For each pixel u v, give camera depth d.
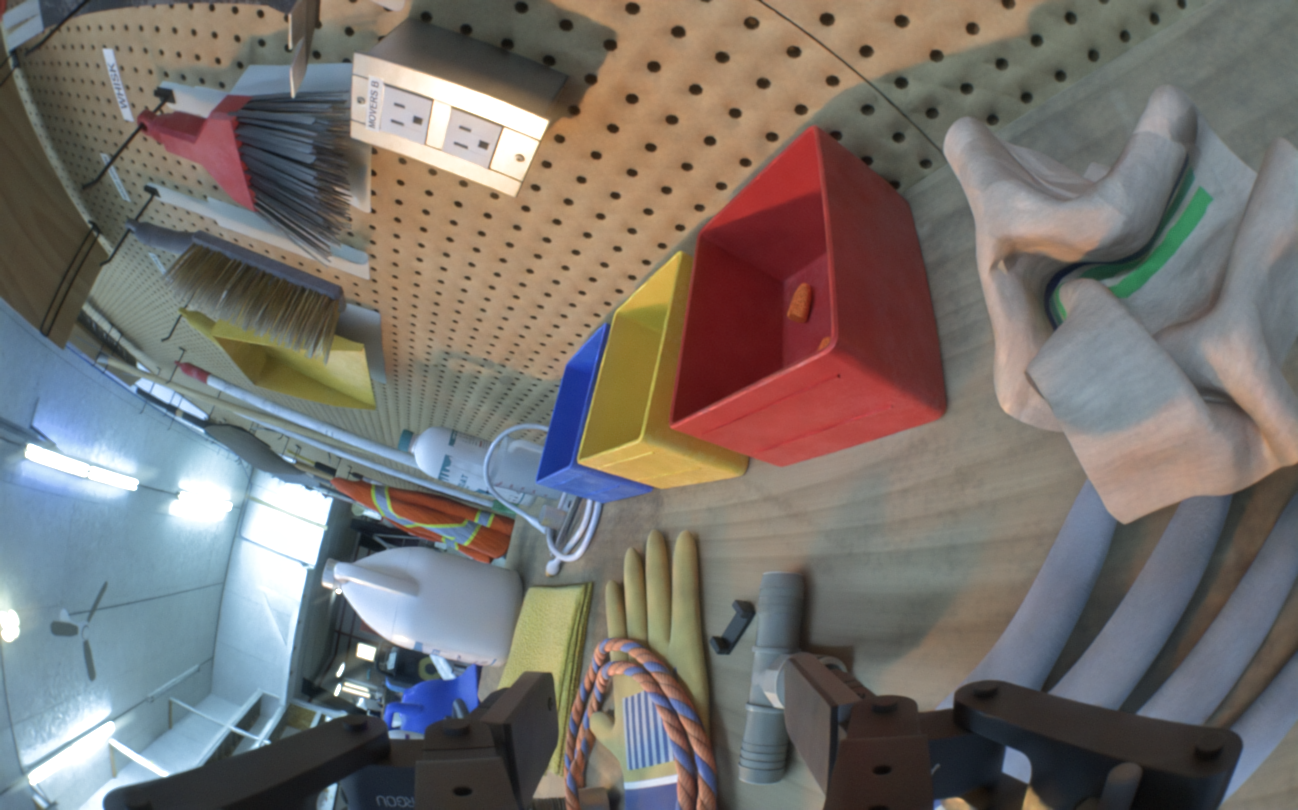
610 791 0.281
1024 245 0.114
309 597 8.041
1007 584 0.126
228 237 0.397
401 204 0.338
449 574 0.600
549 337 0.511
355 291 0.482
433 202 0.332
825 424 0.200
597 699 0.335
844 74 0.187
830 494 0.223
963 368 0.174
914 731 0.054
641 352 0.402
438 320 0.518
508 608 0.616
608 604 0.367
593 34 0.193
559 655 0.414
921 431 0.186
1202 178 0.067
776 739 0.171
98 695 2.107
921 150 0.214
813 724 0.081
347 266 0.433
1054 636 0.095
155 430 3.874
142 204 0.331
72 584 2.069
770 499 0.263
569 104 0.238
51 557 1.752
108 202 0.317
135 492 3.514
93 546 2.562
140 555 3.658
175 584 4.720
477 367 0.627
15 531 1.220
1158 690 0.057
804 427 0.207
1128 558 0.088
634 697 0.282
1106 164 0.115
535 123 0.201
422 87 0.182
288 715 6.697
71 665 1.726
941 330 0.190
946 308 0.190
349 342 0.505
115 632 2.834
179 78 0.185
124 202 0.322
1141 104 0.093
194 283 0.313
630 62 0.207
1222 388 0.052
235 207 0.345
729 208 0.265
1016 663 0.102
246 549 7.399
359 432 1.257
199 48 0.166
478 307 0.476
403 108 0.194
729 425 0.216
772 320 0.296
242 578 7.179
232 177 0.236
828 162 0.189
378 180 0.311
